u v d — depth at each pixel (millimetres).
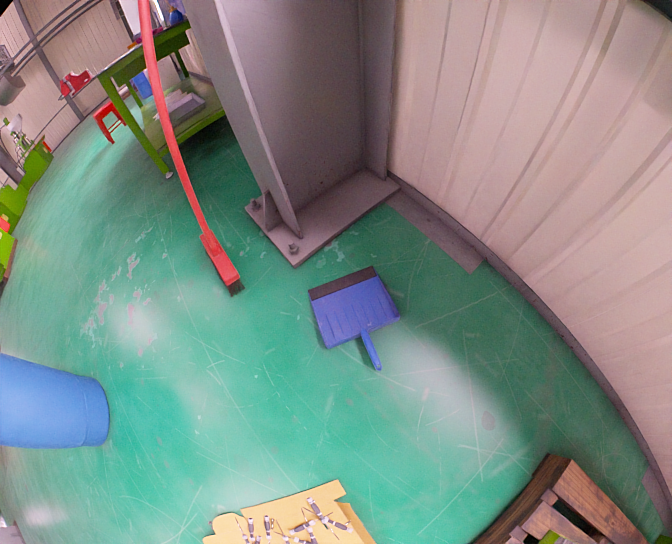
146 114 1340
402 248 899
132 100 2364
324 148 799
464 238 896
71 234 1104
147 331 796
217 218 996
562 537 302
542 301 737
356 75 622
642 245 330
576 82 252
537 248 653
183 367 742
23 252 1186
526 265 736
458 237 912
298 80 524
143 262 930
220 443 642
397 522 538
